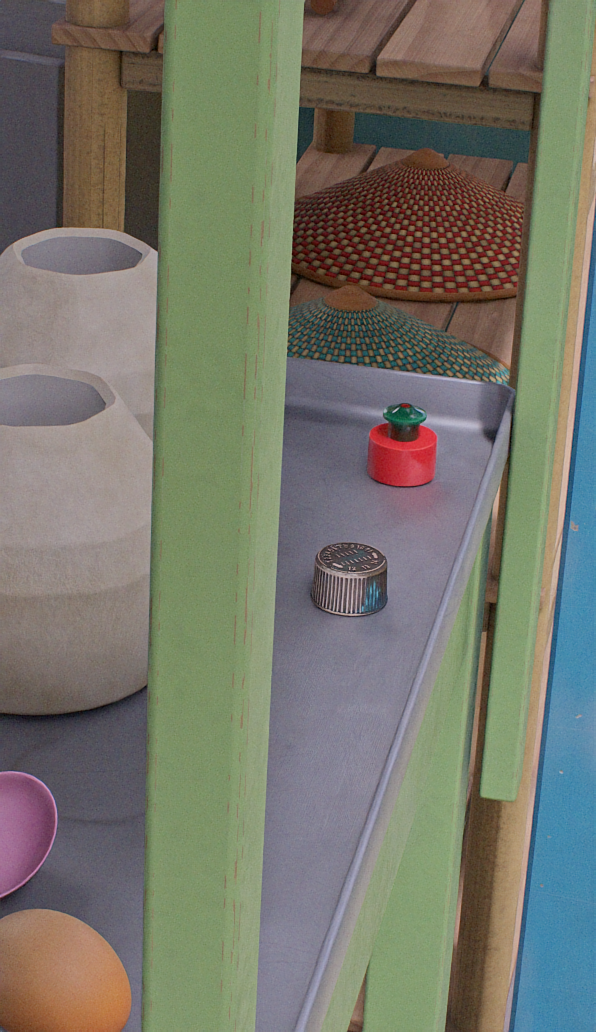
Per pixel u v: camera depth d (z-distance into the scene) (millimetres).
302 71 1689
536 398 1261
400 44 1693
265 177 453
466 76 1654
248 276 461
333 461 1274
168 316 468
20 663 1015
